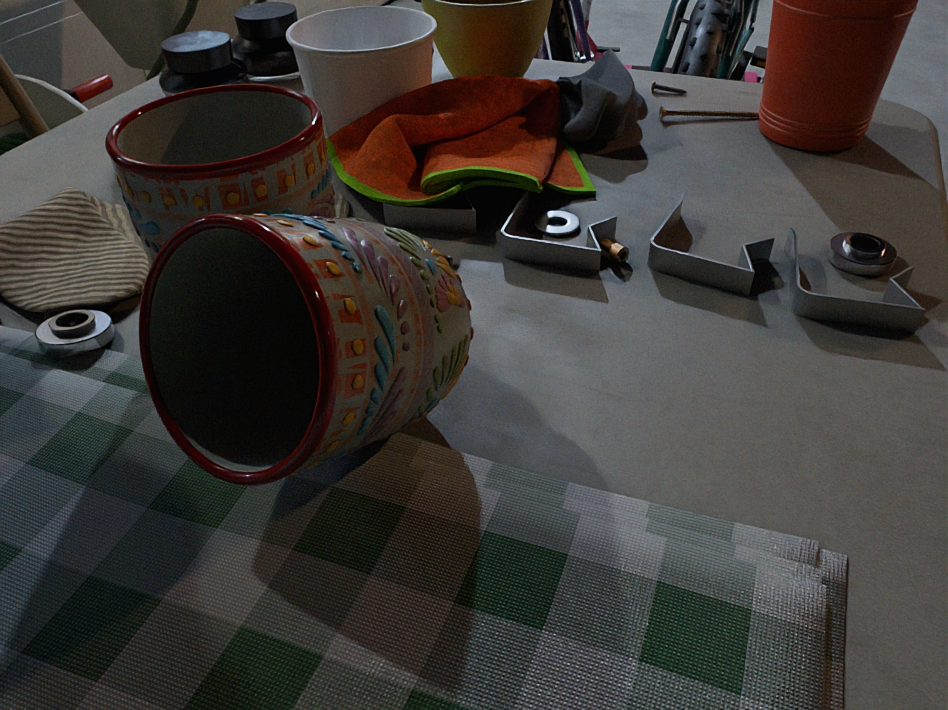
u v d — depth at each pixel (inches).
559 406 12.57
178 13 63.52
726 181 18.50
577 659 8.94
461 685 8.74
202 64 21.34
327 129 19.89
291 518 10.64
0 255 15.63
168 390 10.26
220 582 9.88
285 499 10.90
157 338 10.21
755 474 11.34
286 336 12.19
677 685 8.66
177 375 10.44
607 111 19.60
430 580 9.82
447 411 12.54
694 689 8.62
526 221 17.24
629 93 19.94
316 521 10.59
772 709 8.42
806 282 15.13
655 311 14.51
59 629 9.44
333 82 18.72
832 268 15.49
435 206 17.87
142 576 9.99
